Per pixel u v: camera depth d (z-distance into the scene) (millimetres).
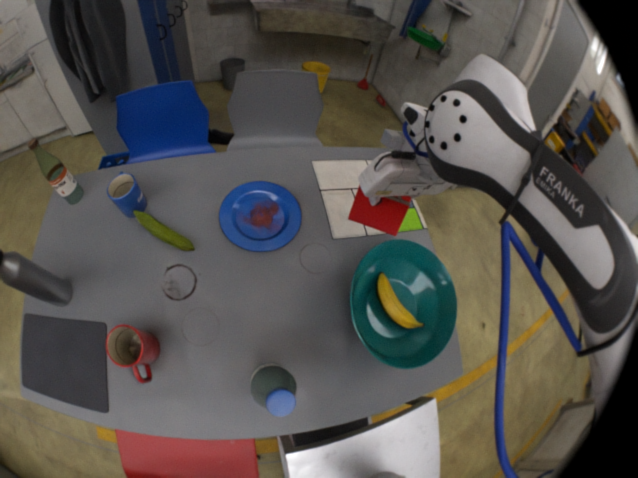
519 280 1168
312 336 470
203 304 505
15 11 719
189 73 1860
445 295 437
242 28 1777
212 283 528
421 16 1185
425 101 1561
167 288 521
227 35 1829
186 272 540
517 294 1116
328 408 393
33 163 1801
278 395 210
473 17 706
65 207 633
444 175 171
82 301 496
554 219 67
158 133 1016
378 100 2092
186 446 540
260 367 352
